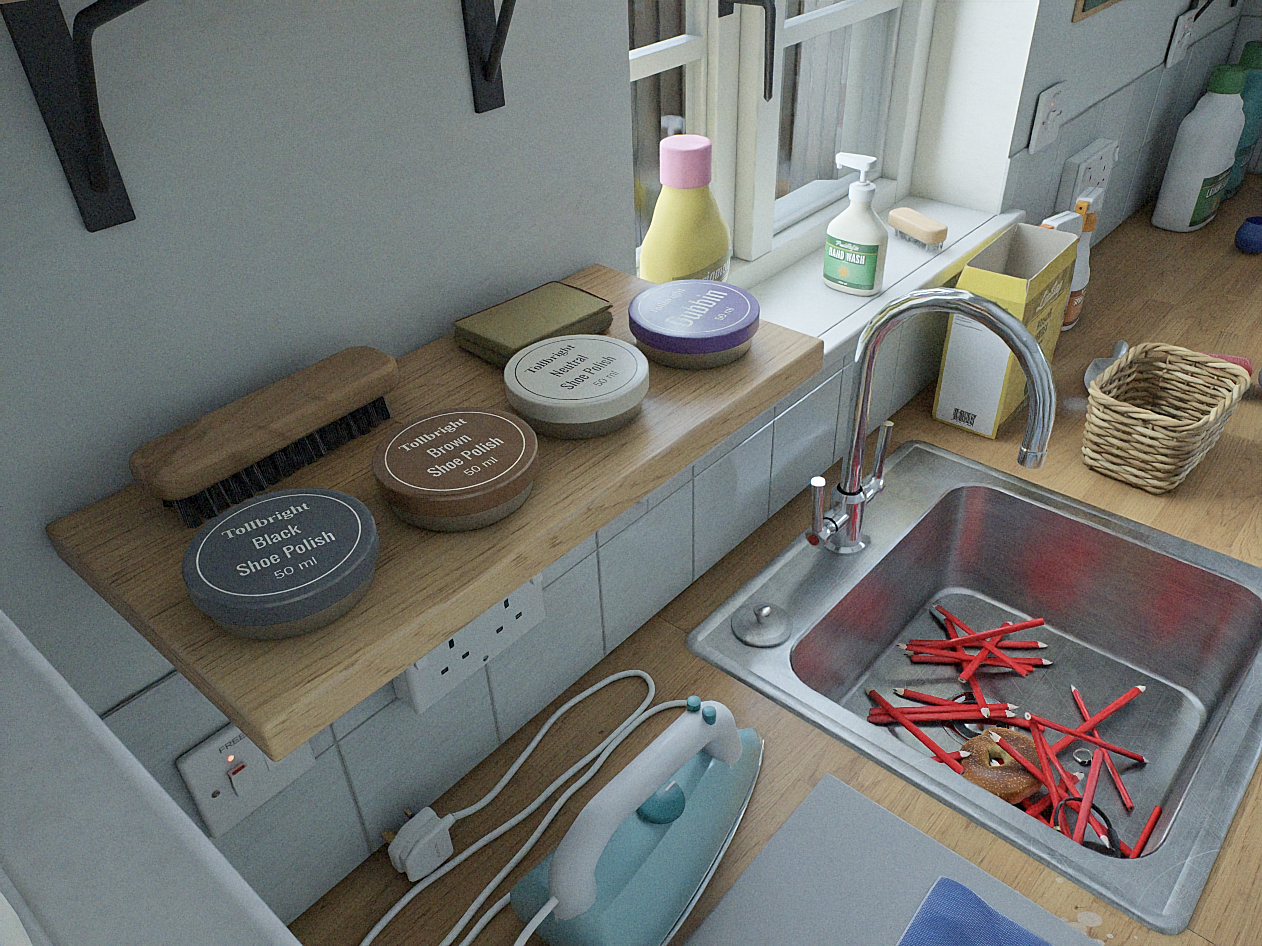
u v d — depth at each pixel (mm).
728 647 1046
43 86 456
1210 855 833
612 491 540
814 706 977
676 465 582
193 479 504
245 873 748
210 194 537
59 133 468
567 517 519
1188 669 1188
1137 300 1681
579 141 735
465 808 897
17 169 464
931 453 1328
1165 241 1877
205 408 582
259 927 233
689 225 922
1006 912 787
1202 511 1211
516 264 732
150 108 498
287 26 536
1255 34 2037
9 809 263
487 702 905
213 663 441
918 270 1287
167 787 660
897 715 1156
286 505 490
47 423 517
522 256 734
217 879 244
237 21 515
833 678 1162
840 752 933
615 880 752
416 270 663
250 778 696
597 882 751
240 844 732
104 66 476
